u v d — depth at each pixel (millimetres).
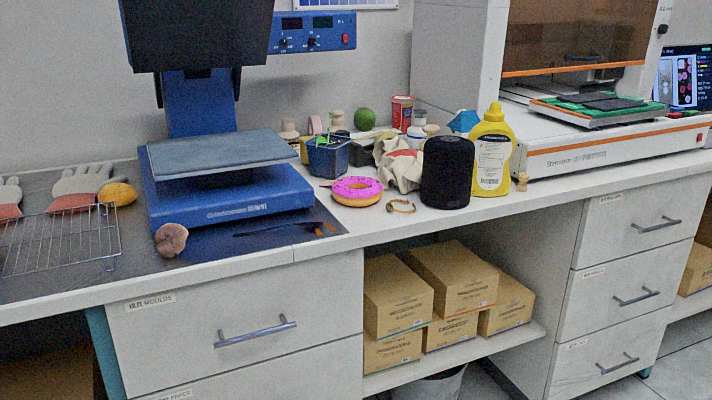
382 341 1151
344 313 961
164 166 873
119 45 1170
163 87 1079
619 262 1269
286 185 964
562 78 1615
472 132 1000
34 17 1085
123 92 1211
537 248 1315
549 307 1311
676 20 1879
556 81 1639
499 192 1033
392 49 1455
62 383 1039
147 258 813
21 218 948
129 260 807
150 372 837
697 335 1804
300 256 856
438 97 1322
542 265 1309
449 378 1286
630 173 1164
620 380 1604
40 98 1147
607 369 1384
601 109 1138
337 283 927
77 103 1181
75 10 1110
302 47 1180
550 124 1178
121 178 1100
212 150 953
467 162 948
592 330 1338
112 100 1208
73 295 724
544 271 1306
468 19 1155
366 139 1327
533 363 1409
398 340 1169
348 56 1409
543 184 1103
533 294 1315
